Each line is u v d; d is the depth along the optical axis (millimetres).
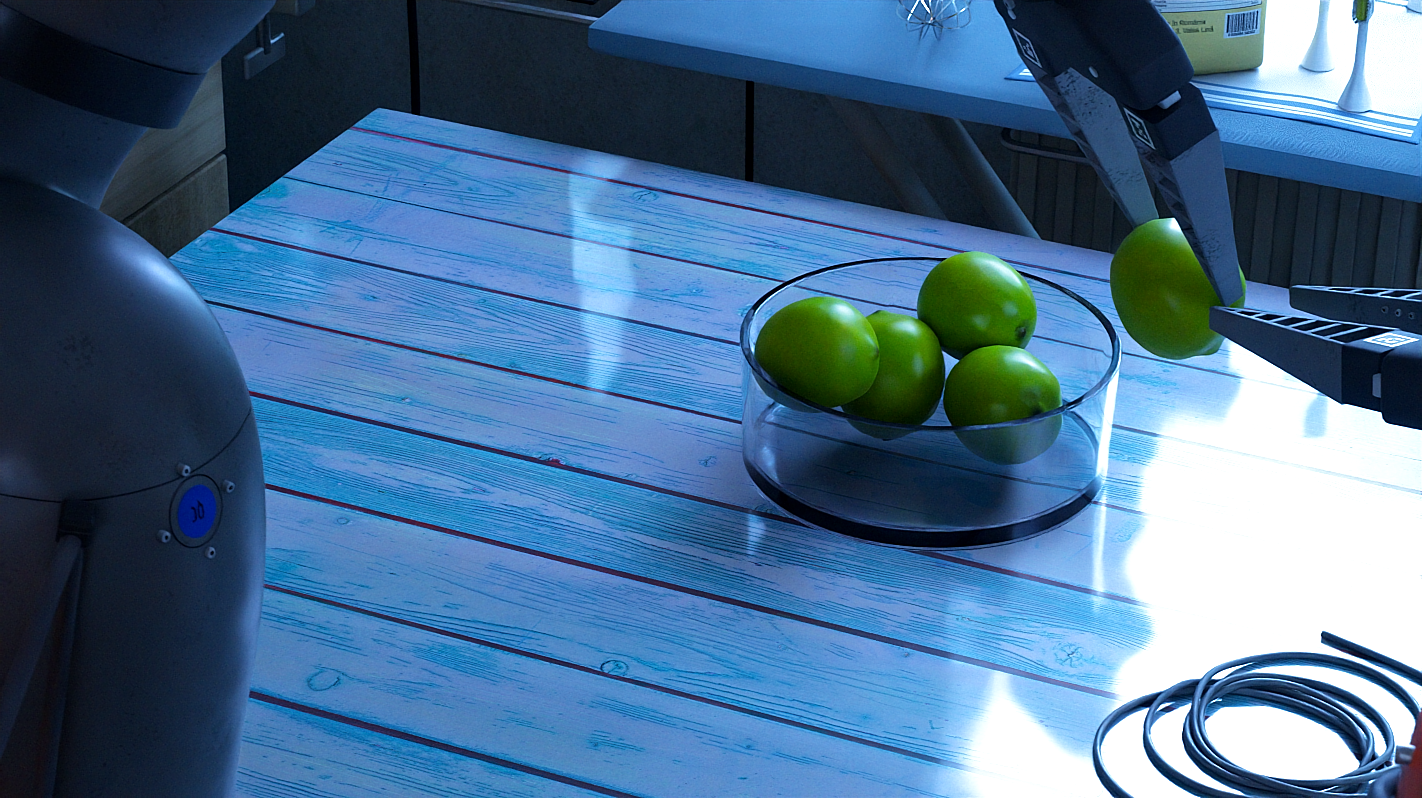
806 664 1788
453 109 3092
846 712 1748
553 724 1734
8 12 1147
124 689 1157
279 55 2689
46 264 1143
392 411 2031
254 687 1760
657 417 2029
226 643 1188
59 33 1154
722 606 1839
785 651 1799
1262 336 1595
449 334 2122
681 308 2160
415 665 1781
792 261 2224
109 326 1138
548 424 2019
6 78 1154
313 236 2246
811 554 1890
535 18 3014
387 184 2321
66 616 1120
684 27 2373
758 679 1775
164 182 2599
